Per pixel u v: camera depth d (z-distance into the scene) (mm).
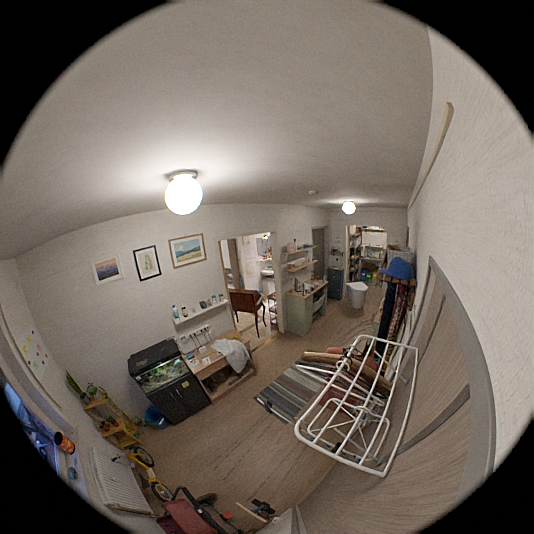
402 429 207
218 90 185
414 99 133
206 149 463
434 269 366
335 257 4293
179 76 111
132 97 105
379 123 290
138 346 1326
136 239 1235
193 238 1701
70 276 731
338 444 257
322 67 129
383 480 107
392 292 1223
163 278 1515
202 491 554
